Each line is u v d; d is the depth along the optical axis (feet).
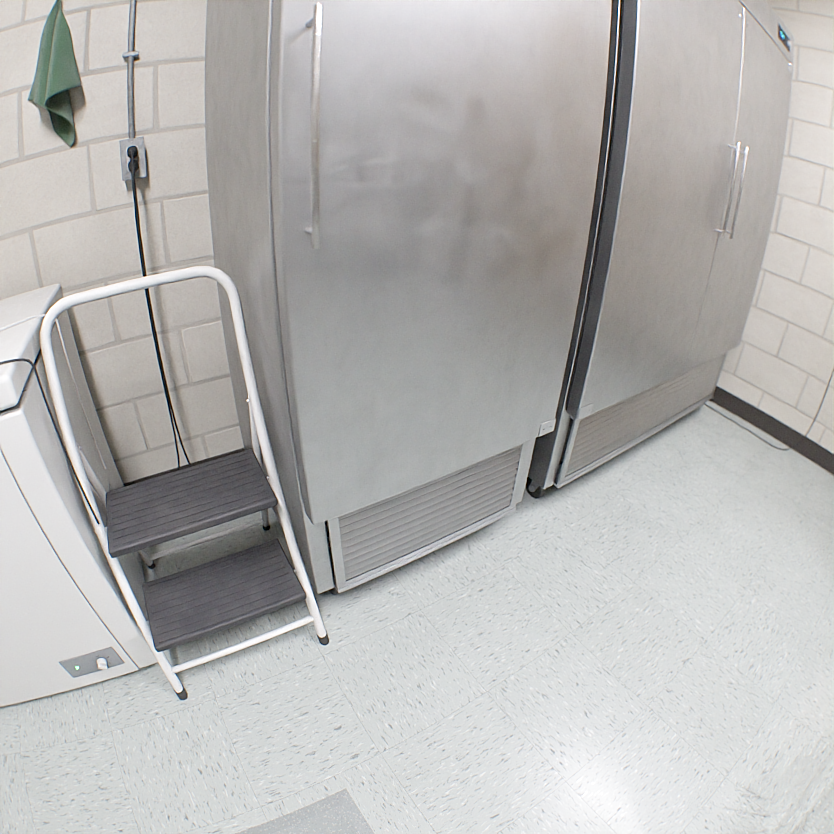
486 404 3.349
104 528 2.567
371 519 3.428
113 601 2.599
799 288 5.712
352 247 2.208
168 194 3.612
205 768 2.473
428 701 3.196
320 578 3.495
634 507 5.237
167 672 2.845
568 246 3.073
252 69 1.862
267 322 2.542
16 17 1.823
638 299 3.918
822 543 4.500
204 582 3.147
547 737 2.911
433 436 3.187
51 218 3.032
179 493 2.923
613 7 2.490
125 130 3.077
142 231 3.630
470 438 3.426
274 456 3.430
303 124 1.767
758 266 5.599
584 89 2.478
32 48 2.115
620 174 3.085
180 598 2.984
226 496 2.942
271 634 3.322
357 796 2.477
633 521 5.027
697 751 2.628
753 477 5.742
